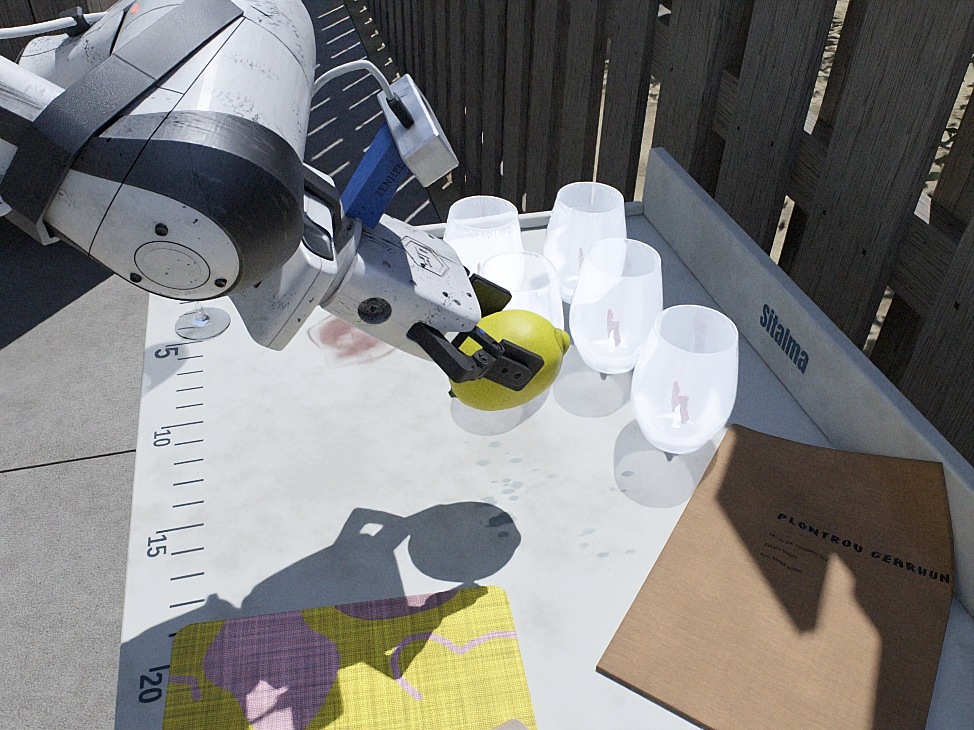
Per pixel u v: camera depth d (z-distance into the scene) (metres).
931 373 0.854
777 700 0.574
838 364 0.748
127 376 2.242
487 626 0.618
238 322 0.906
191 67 0.354
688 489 0.730
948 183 0.869
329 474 0.736
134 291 2.552
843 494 0.712
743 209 1.159
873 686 0.583
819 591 0.645
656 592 0.641
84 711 1.512
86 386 2.207
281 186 0.355
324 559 0.664
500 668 0.592
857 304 0.952
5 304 2.486
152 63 0.344
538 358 0.596
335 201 0.498
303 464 0.744
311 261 0.452
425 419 0.793
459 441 0.771
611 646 0.604
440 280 0.555
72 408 2.139
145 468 0.736
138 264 0.355
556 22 1.770
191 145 0.330
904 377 0.894
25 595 1.701
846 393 0.742
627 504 0.716
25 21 2.239
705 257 0.959
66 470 1.972
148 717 0.560
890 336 0.991
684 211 0.992
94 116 0.322
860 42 0.882
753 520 0.699
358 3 4.883
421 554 0.670
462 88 2.731
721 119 1.215
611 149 1.581
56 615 1.667
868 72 0.878
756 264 0.856
